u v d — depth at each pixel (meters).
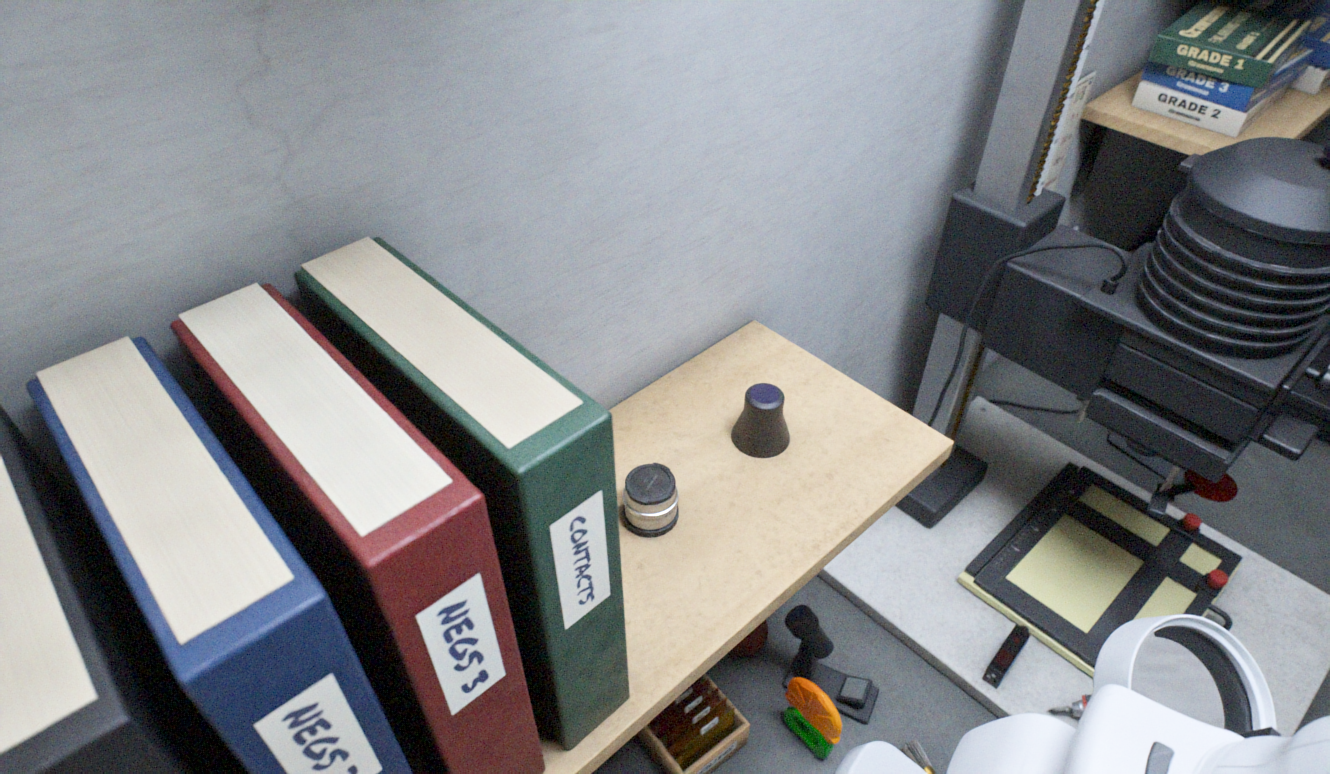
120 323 0.443
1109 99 1.216
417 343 0.428
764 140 0.741
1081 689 1.039
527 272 0.626
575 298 0.676
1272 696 1.032
